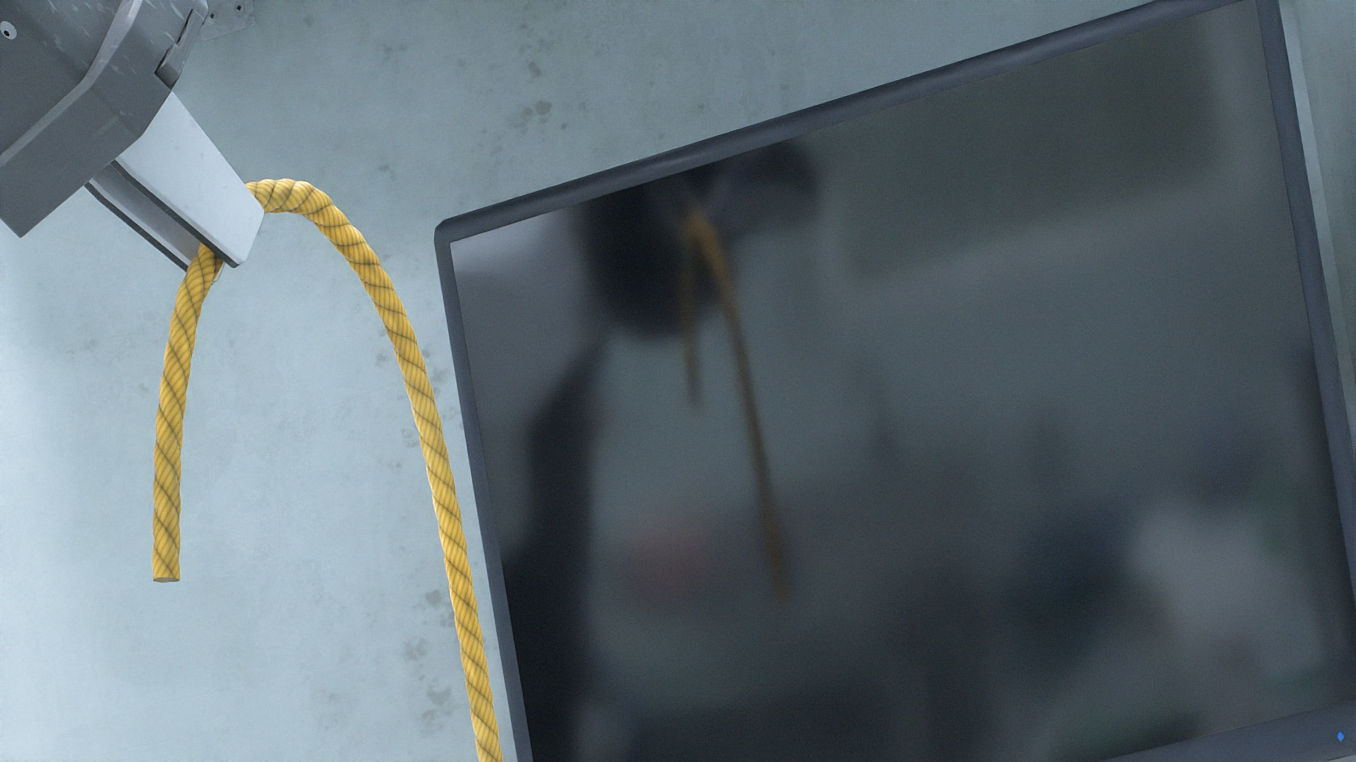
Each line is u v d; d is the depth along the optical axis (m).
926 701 1.306
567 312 1.344
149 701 1.527
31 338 1.532
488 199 1.508
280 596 1.520
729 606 1.328
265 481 1.520
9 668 1.534
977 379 1.295
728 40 1.495
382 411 1.514
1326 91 1.414
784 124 1.317
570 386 1.345
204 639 1.524
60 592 1.531
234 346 1.522
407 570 1.513
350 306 1.515
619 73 1.501
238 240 0.892
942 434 1.300
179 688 1.525
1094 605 1.285
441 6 1.510
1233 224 1.264
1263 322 1.262
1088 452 1.283
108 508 1.529
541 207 1.347
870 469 1.309
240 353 1.521
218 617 1.523
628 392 1.337
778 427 1.320
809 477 1.316
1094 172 1.279
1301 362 1.258
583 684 1.347
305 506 1.518
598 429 1.342
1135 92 1.273
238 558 1.522
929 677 1.305
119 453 1.528
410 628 1.513
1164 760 1.280
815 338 1.314
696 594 1.332
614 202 1.336
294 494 1.519
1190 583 1.274
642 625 1.339
